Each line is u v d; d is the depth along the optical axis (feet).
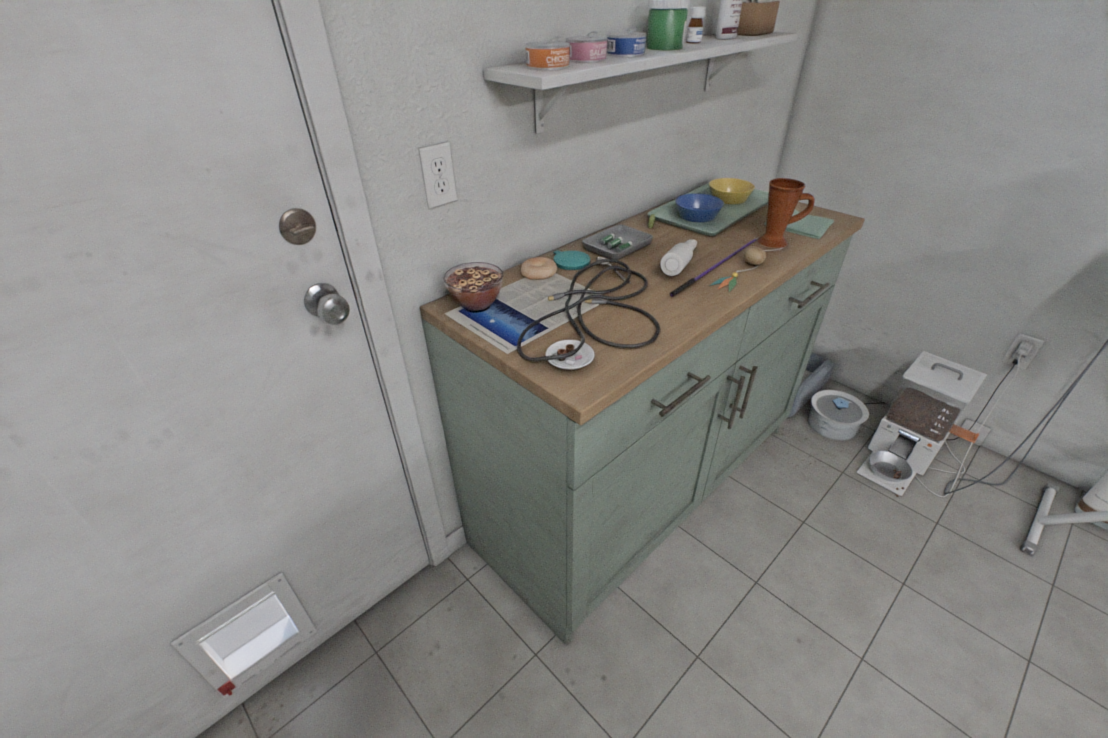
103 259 2.394
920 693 4.264
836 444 6.482
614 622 4.765
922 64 5.272
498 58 3.323
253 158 2.633
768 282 3.920
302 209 2.895
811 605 4.863
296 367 3.292
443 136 3.295
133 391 2.715
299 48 2.526
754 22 4.410
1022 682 4.317
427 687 4.358
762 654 4.524
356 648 4.618
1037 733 4.031
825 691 4.287
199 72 2.342
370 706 4.252
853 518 5.616
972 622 4.714
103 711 3.405
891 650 4.534
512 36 3.324
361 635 4.708
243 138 2.566
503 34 3.275
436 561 5.202
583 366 3.083
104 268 2.411
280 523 3.732
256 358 3.089
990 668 4.406
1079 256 5.052
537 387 3.019
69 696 3.198
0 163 2.045
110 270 2.429
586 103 4.000
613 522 4.022
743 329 4.081
